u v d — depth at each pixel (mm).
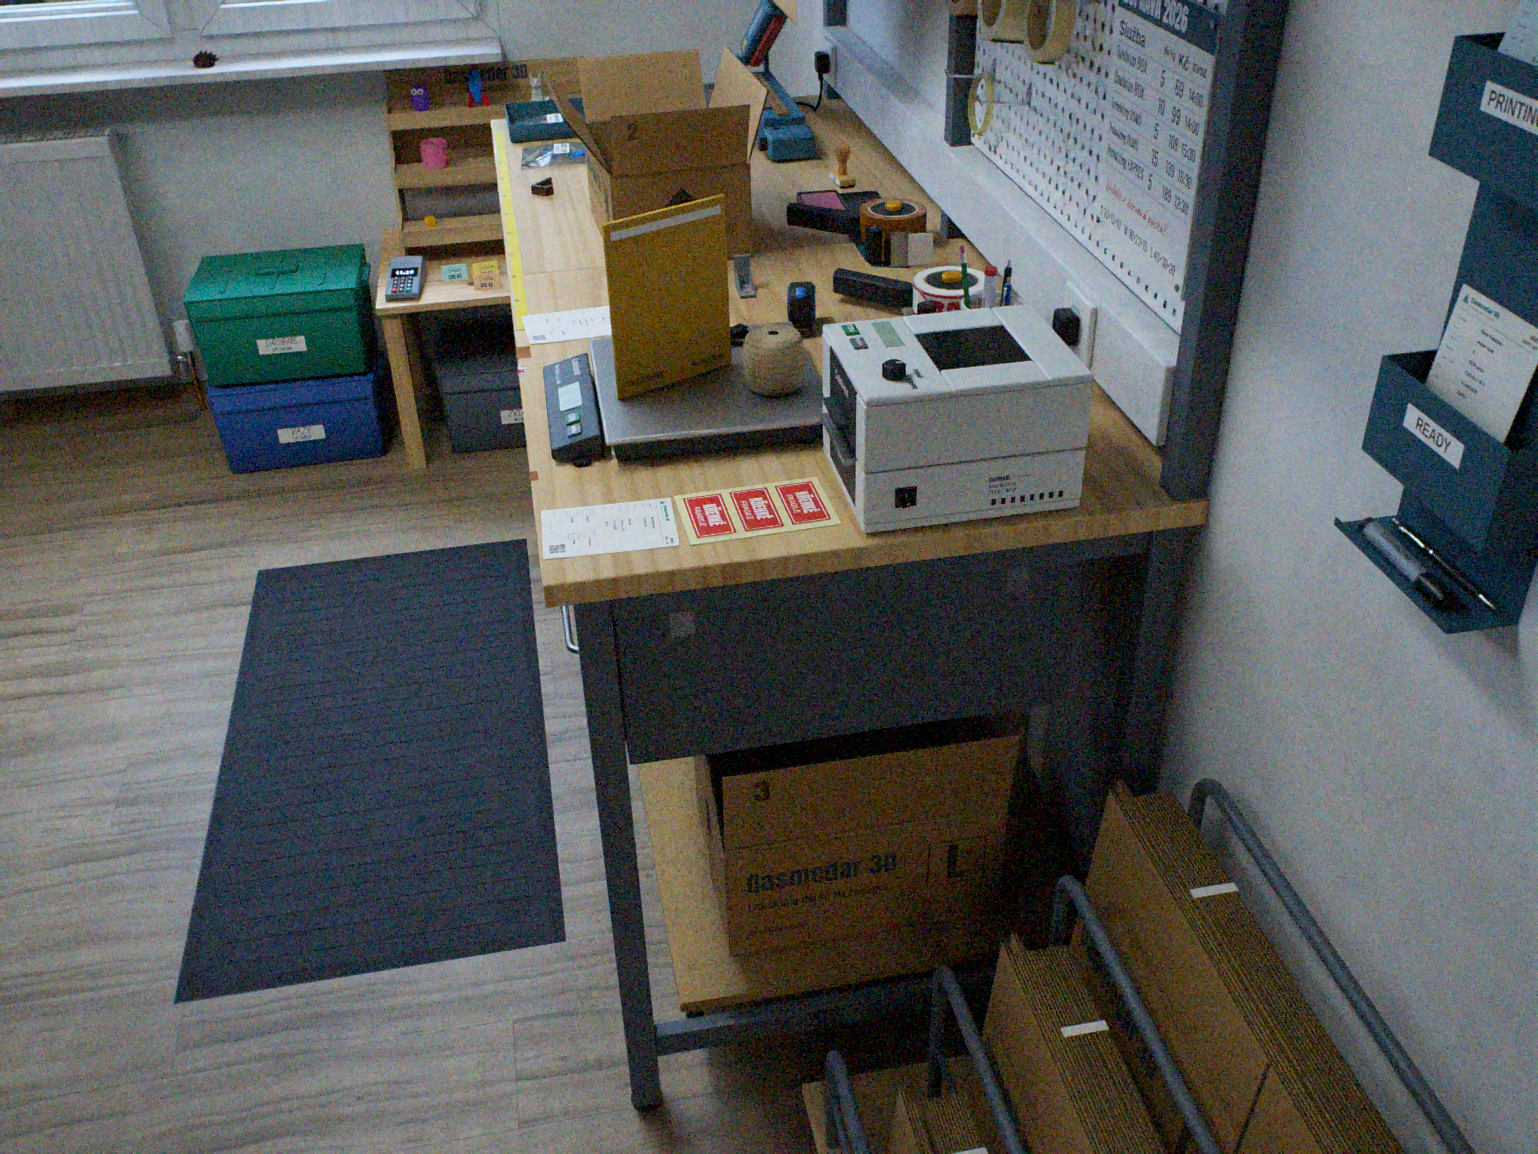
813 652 1696
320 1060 2099
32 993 2218
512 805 2541
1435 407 1108
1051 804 2299
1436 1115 1248
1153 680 1755
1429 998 1309
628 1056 1942
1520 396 1073
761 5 2676
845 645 1700
